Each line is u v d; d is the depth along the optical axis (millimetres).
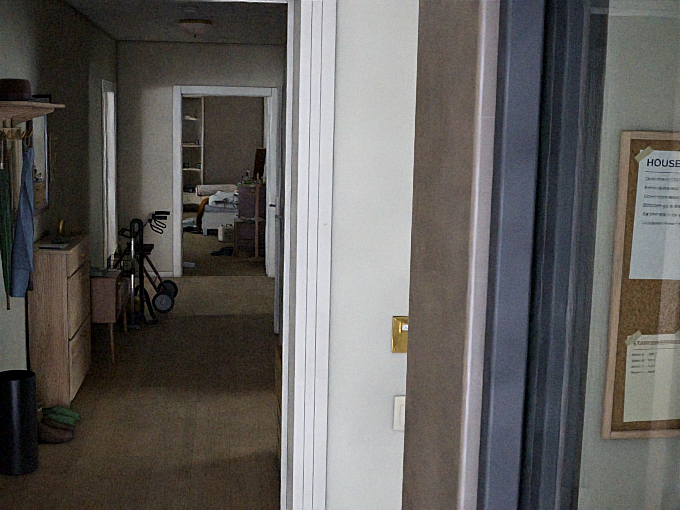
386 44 2005
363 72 2008
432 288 473
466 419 403
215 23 7938
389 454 2144
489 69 382
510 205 377
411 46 2012
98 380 6158
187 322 7985
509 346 385
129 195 10050
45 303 5392
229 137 15724
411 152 2047
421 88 509
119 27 8438
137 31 8804
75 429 5178
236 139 15744
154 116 9960
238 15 7292
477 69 383
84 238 5916
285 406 2277
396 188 2054
